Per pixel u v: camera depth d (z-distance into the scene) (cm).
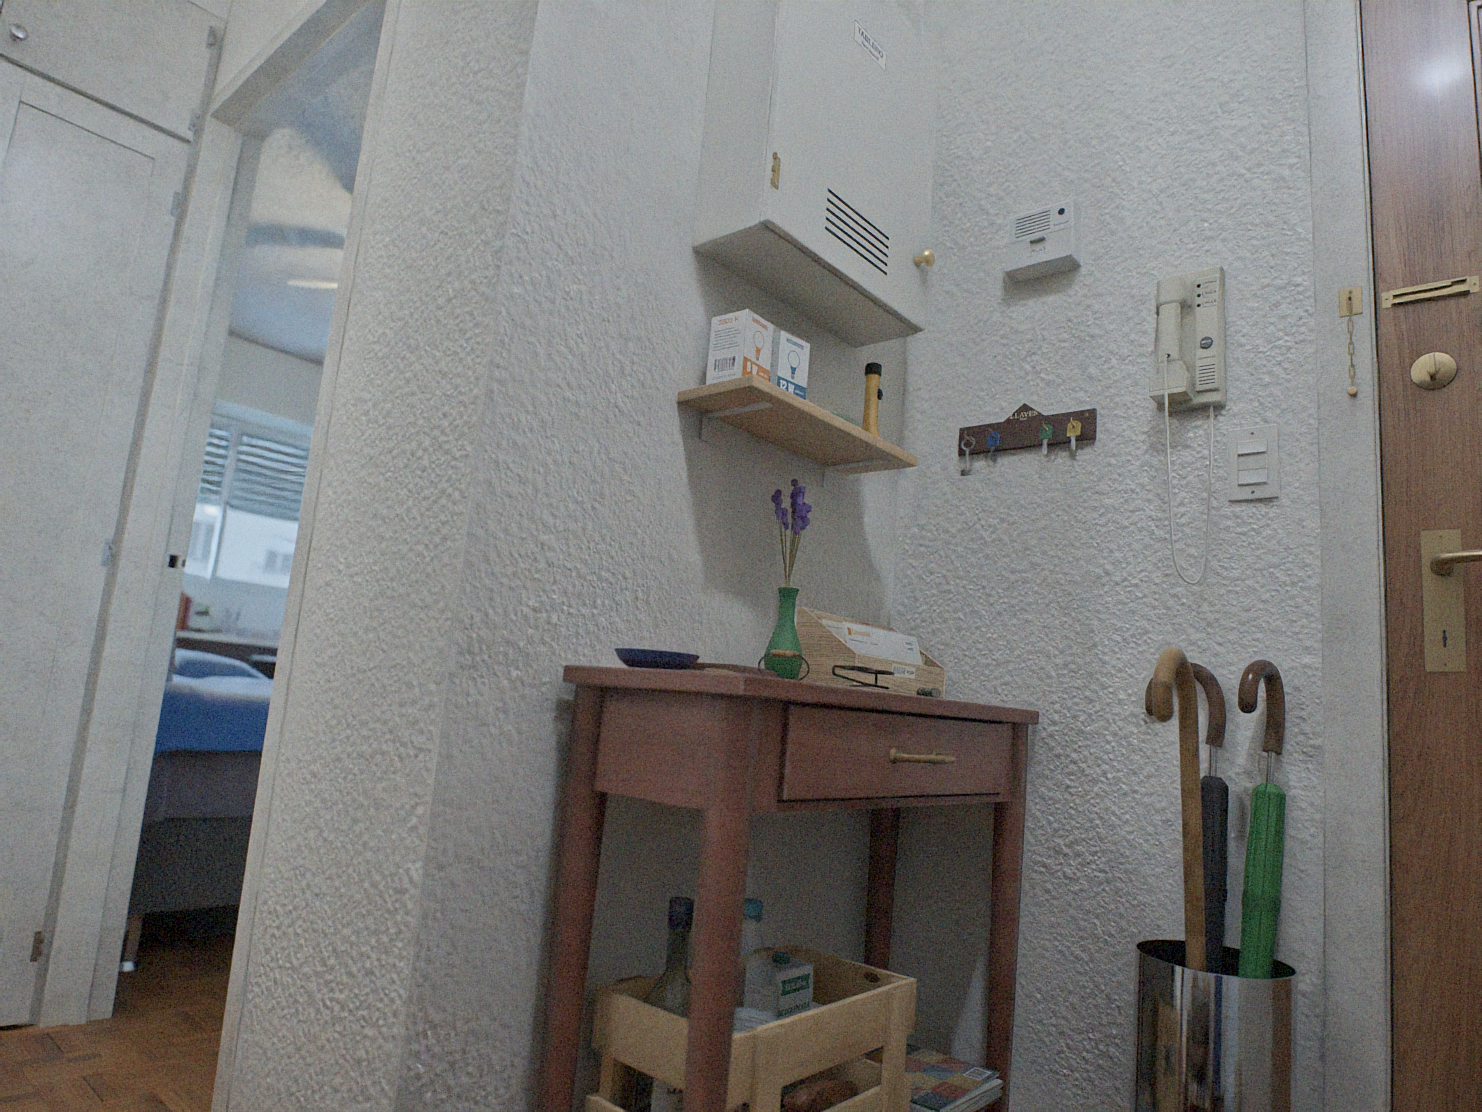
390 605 117.3
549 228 119.9
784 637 138.2
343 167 338.8
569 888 110.5
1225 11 156.1
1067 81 174.0
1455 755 119.0
